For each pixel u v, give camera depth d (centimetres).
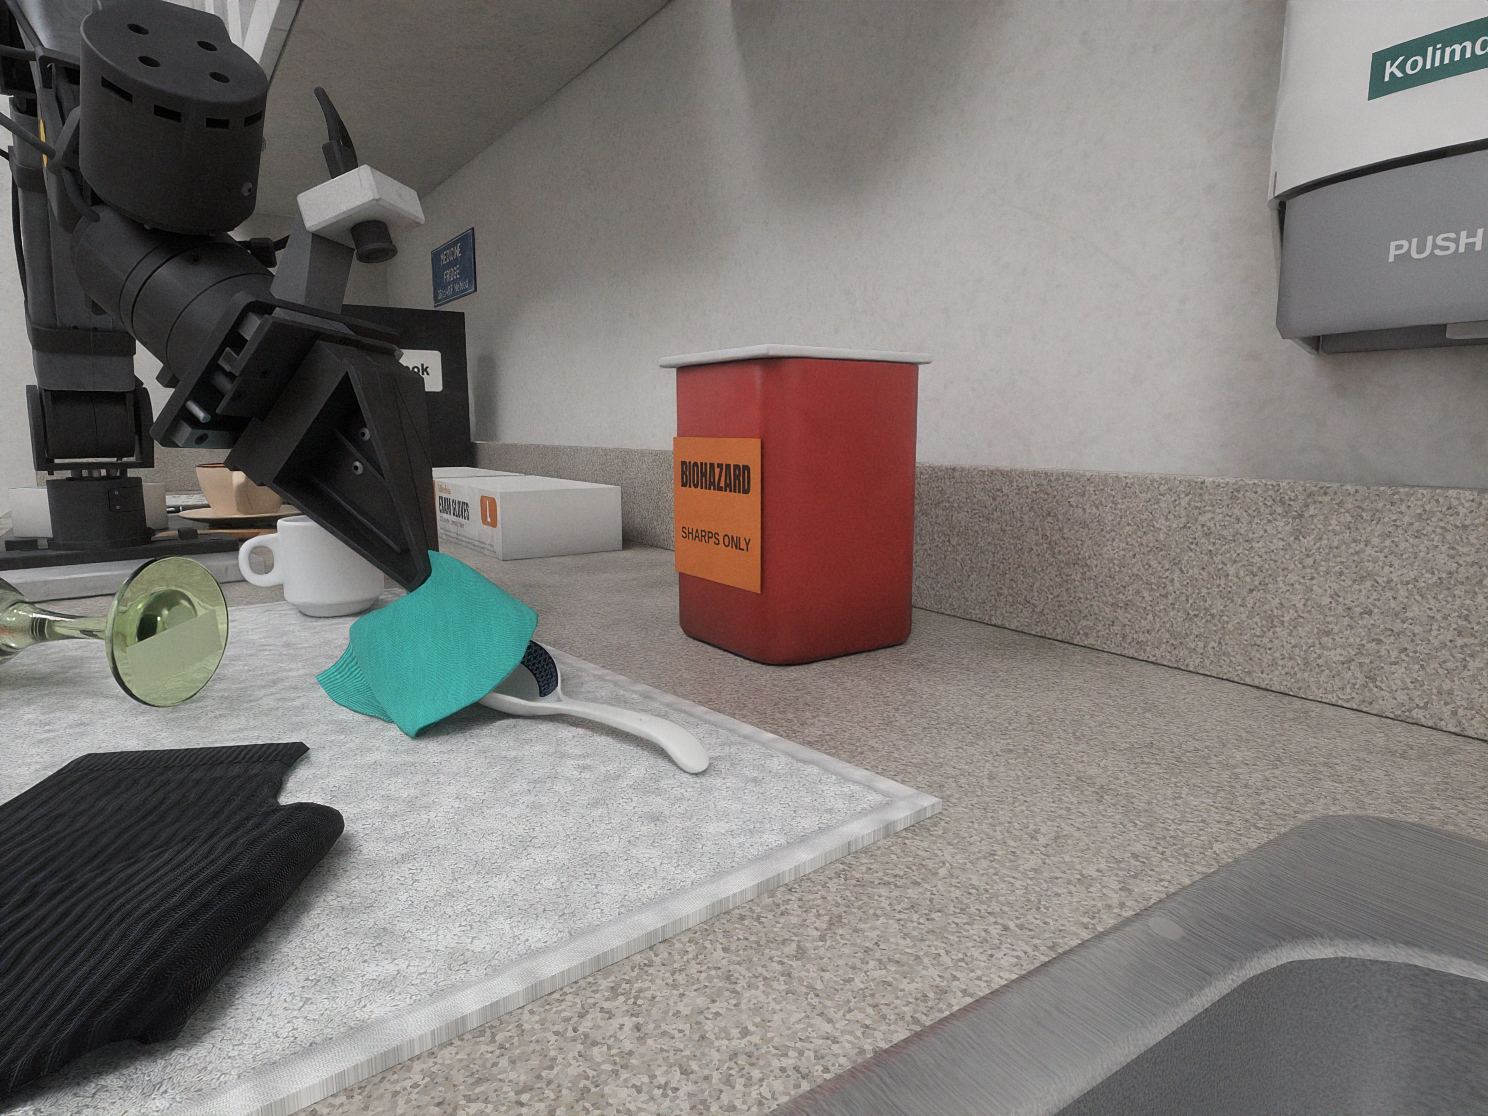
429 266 162.8
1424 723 36.7
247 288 37.0
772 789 29.6
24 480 159.5
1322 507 39.2
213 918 19.0
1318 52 33.3
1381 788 30.6
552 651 47.7
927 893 23.8
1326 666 39.6
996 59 56.0
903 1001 19.4
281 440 36.4
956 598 57.6
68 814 26.7
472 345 146.3
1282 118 35.6
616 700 39.2
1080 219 52.1
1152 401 49.4
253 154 35.7
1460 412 37.9
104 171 33.7
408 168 142.9
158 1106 15.9
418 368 129.8
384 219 37.1
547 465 113.6
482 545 86.6
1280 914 22.4
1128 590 47.3
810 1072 17.3
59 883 21.4
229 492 107.4
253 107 34.1
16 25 54.2
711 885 23.5
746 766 31.6
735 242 81.4
